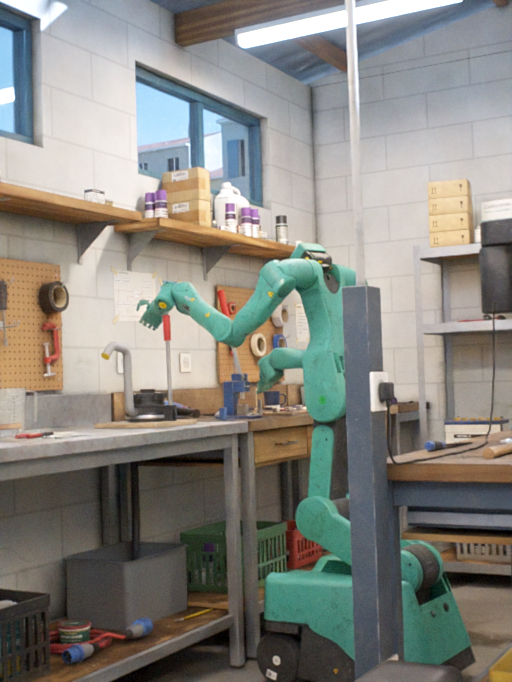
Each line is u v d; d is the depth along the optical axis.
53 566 3.683
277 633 3.391
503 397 5.242
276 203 5.375
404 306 5.522
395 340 5.544
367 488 2.133
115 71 4.164
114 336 4.074
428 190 5.034
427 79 5.478
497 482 2.099
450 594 3.416
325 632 3.258
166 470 4.352
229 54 5.007
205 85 4.791
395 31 5.551
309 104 5.796
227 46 4.994
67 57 3.893
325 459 3.499
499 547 4.866
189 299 3.631
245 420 3.776
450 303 5.393
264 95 5.314
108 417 3.985
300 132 5.674
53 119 3.804
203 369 4.655
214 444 3.545
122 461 3.073
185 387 4.515
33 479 3.613
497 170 5.278
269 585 3.375
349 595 3.250
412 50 5.523
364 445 2.138
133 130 4.257
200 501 4.578
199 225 4.249
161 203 4.202
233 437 3.654
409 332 5.505
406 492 2.231
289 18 4.281
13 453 2.610
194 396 4.543
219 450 3.876
